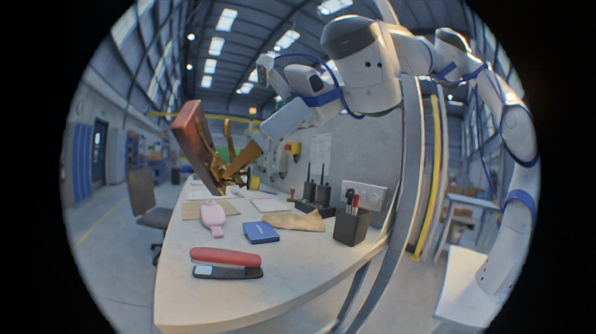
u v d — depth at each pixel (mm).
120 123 2412
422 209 1407
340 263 315
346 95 237
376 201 487
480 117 5116
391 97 180
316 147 796
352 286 542
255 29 8120
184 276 187
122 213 1241
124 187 2392
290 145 890
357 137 599
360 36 121
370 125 545
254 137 197
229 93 18396
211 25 6279
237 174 254
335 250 375
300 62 13554
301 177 902
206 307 140
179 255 240
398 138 455
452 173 7058
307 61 13345
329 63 13494
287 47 11030
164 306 98
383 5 299
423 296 698
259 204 712
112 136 1951
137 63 2141
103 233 569
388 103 187
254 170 1517
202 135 173
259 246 367
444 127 1086
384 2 284
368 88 180
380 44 128
